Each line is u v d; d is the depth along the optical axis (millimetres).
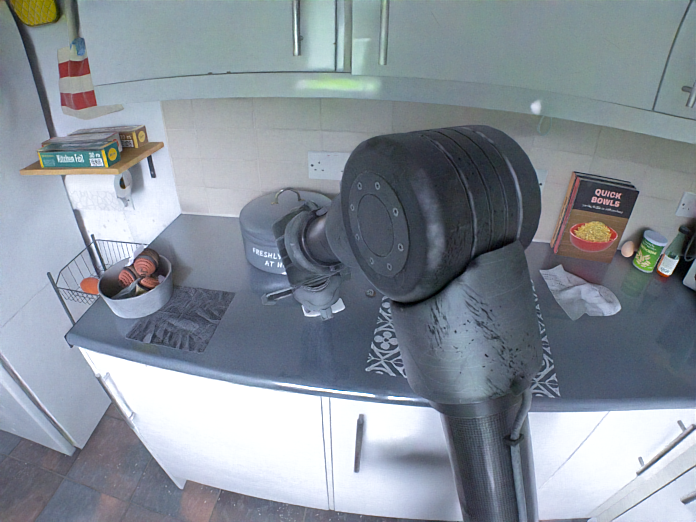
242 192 1167
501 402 219
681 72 528
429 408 687
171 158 1131
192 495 1219
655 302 853
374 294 883
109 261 1441
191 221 1188
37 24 879
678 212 972
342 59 642
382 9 504
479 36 546
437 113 955
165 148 1120
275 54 633
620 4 485
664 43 508
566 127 916
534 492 242
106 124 1093
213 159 1116
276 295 686
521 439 220
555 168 985
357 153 226
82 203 1065
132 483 1220
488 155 209
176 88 690
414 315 221
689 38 497
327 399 712
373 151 209
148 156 1135
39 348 1093
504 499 230
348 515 1199
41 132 1037
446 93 638
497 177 206
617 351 717
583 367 687
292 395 719
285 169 1104
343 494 994
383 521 1179
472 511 244
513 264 209
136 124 1083
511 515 231
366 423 743
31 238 1050
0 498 1091
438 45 561
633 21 497
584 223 975
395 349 743
